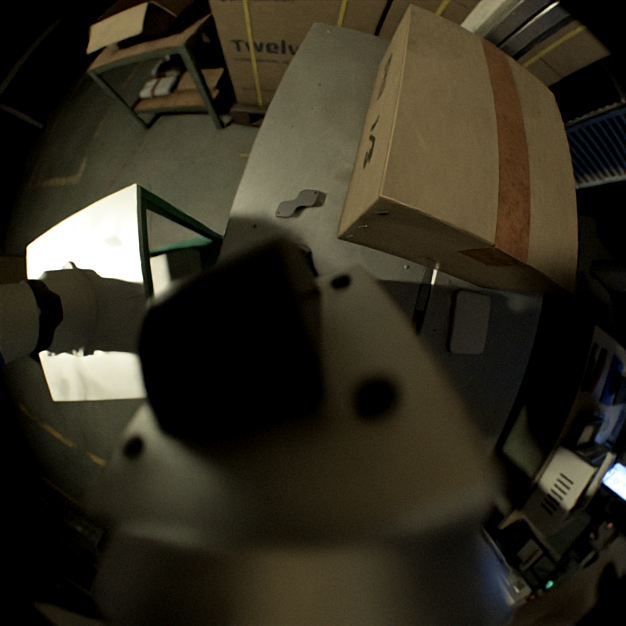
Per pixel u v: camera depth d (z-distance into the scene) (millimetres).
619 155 281
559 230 190
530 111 166
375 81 312
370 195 203
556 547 1130
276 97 327
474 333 398
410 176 173
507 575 298
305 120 338
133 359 388
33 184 857
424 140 169
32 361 1044
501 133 170
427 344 405
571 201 187
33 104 529
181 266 773
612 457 361
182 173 1007
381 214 214
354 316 56
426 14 135
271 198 355
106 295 367
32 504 1044
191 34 369
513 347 424
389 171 172
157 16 241
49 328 251
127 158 954
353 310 59
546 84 257
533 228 187
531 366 730
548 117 168
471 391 428
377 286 69
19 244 913
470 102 164
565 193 185
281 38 442
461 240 209
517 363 431
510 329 418
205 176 1021
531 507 485
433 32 144
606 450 407
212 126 979
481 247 204
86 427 1142
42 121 737
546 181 181
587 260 1258
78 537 1117
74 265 350
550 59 161
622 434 602
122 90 846
